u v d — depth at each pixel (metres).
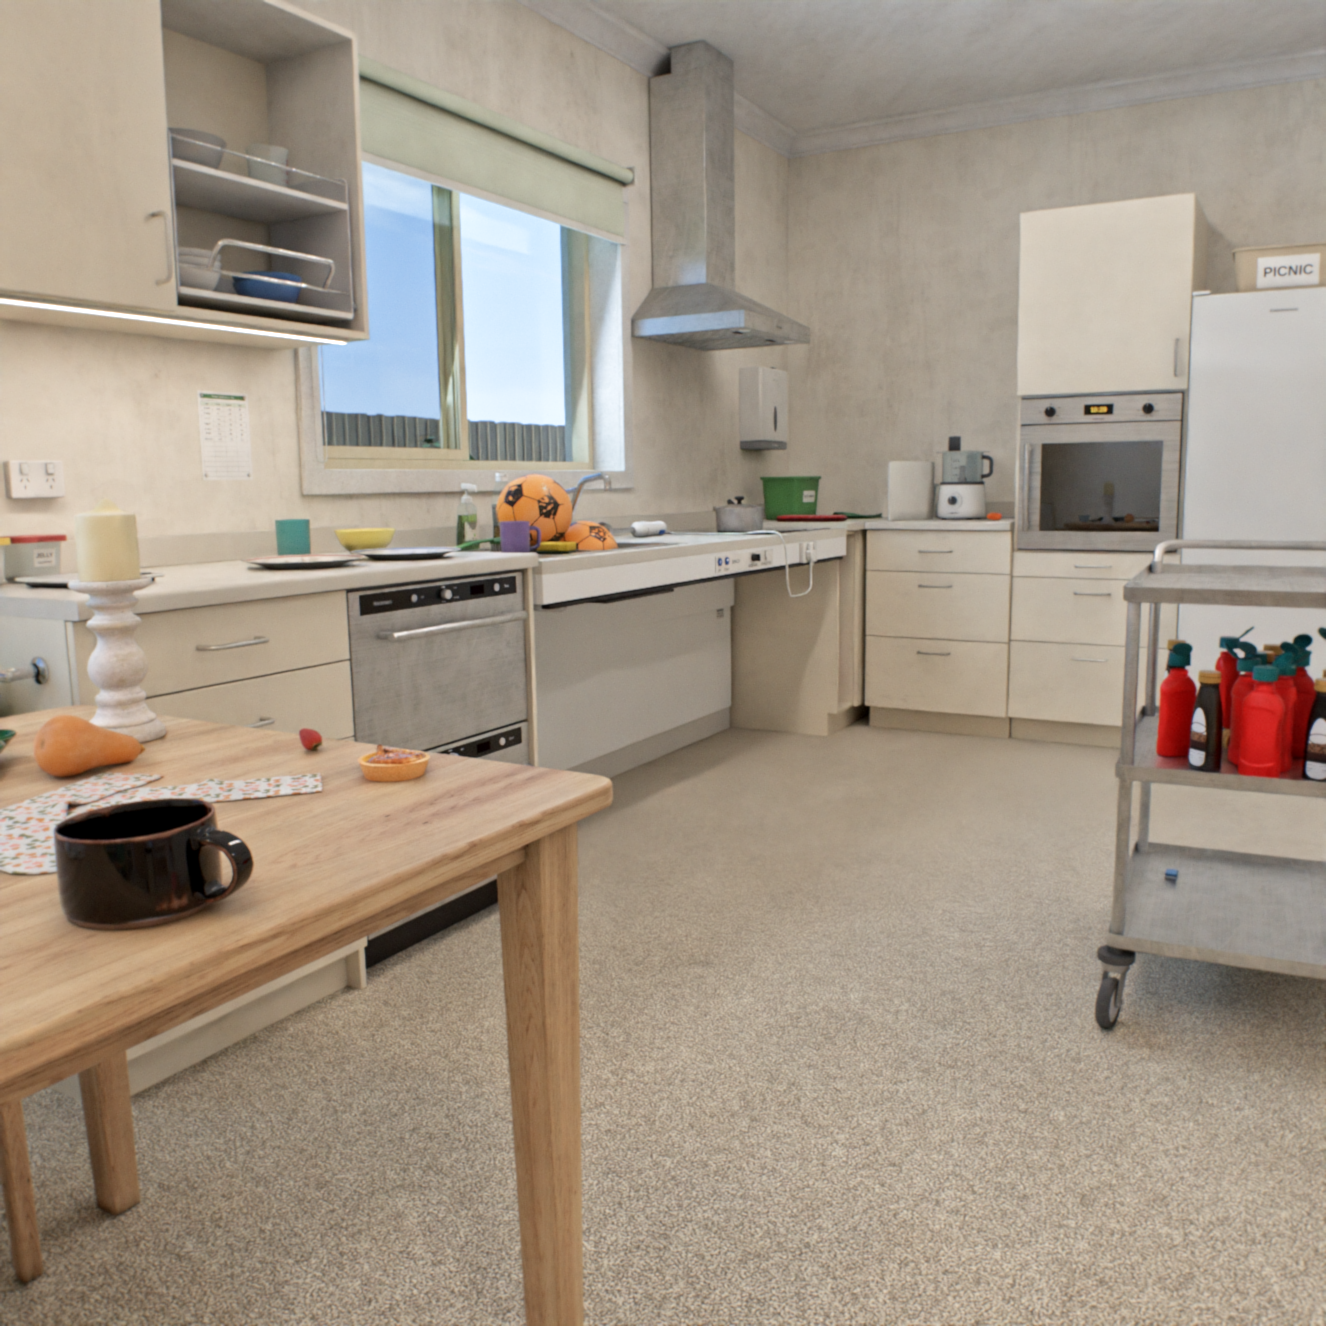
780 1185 1.726
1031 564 4.532
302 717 2.220
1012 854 3.254
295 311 2.539
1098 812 3.649
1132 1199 1.668
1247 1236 1.574
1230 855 2.674
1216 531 4.087
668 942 2.669
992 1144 1.822
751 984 2.436
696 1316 1.449
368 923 0.954
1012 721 4.719
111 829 0.867
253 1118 1.928
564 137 3.844
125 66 2.081
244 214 2.649
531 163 3.660
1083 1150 1.798
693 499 4.795
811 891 2.989
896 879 3.067
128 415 2.504
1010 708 4.654
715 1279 1.519
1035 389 4.430
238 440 2.766
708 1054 2.136
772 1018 2.277
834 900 2.921
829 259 5.368
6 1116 1.470
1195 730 2.174
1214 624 4.134
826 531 4.456
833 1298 1.477
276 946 0.795
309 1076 2.069
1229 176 4.490
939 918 2.786
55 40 1.959
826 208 5.340
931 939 2.658
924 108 4.945
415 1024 2.271
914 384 5.251
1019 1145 1.817
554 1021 1.172
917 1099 1.963
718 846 3.375
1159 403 4.205
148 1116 1.933
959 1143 1.827
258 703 2.124
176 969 0.725
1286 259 3.970
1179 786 3.938
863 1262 1.547
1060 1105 1.932
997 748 4.551
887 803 3.798
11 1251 1.575
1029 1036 2.179
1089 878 3.044
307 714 2.231
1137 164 4.652
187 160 2.336
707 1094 1.994
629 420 4.285
